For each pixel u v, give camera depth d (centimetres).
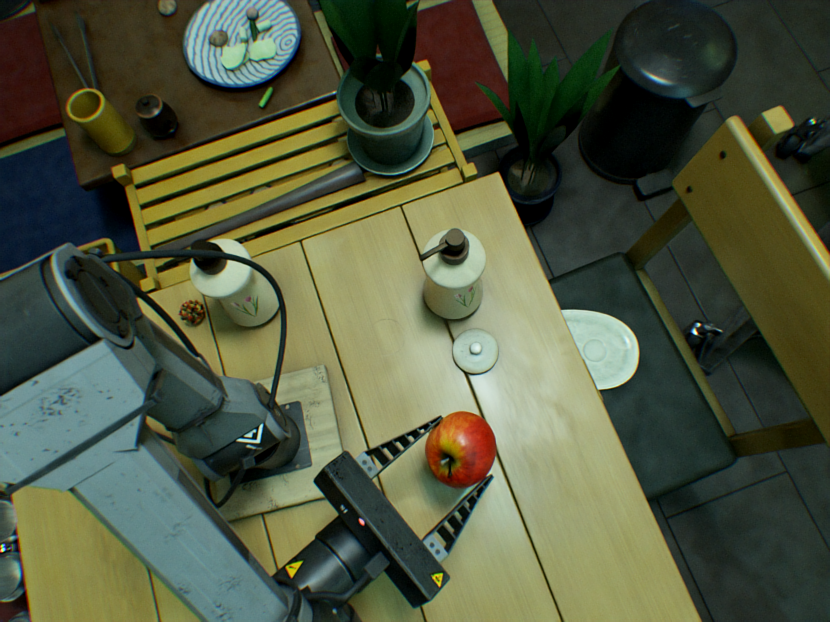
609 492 66.6
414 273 74.9
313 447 68.1
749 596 125.9
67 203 153.2
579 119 116.4
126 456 29.8
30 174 156.3
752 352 139.9
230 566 33.8
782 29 163.8
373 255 75.8
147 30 132.7
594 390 69.8
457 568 65.2
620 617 63.1
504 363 71.2
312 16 131.6
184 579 33.1
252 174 108.3
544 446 68.3
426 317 73.2
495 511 66.7
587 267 101.0
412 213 77.2
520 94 118.3
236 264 62.1
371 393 71.0
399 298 74.1
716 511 130.8
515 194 140.8
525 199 138.1
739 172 69.6
